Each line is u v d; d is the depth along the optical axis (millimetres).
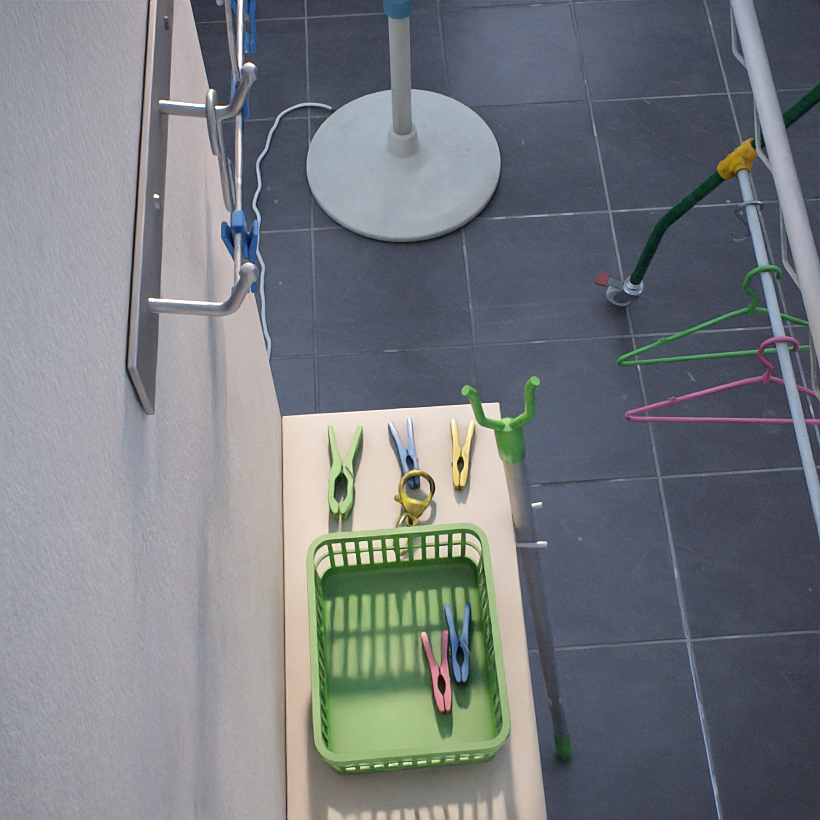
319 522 1173
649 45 2708
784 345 1818
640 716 1963
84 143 468
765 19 2745
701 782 1910
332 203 2463
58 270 418
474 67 2680
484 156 2512
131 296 537
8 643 341
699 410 2243
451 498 1184
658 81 2654
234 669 785
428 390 2271
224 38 2732
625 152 2554
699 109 2612
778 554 2100
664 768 1921
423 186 2462
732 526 2127
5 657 337
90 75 485
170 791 554
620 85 2649
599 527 2128
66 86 445
